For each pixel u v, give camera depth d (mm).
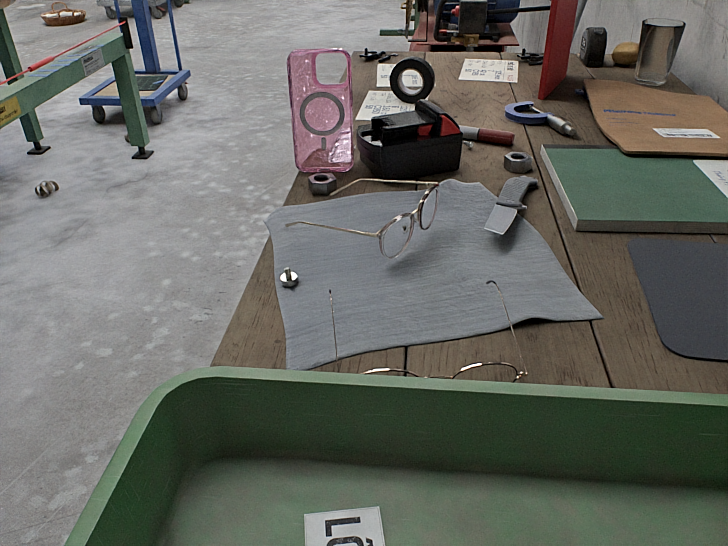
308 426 392
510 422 374
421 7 2110
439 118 739
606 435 371
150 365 1743
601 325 513
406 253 611
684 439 367
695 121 902
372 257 607
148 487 345
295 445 400
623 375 462
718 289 549
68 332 1875
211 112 3567
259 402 387
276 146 3109
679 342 489
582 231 645
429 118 756
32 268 2184
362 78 1128
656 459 375
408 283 568
